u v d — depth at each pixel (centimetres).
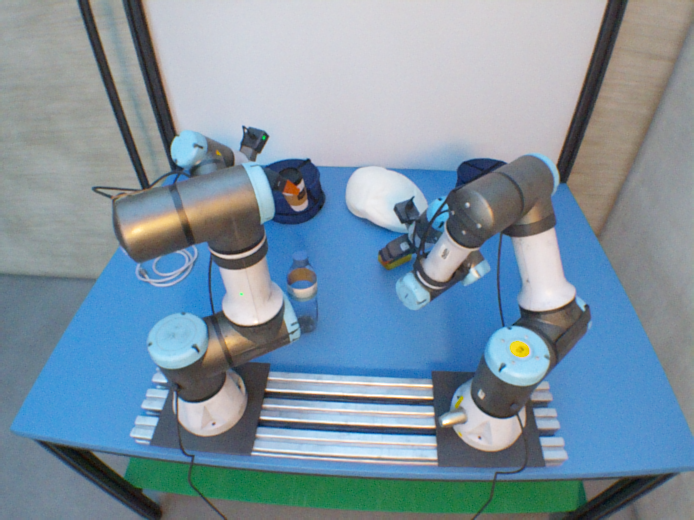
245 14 105.1
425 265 65.6
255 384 74.6
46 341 170.0
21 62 121.2
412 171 136.4
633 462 67.5
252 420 69.5
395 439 68.0
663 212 120.6
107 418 73.3
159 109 122.2
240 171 45.9
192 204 43.1
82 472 88.9
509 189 51.3
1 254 189.9
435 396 73.1
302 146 133.4
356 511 125.5
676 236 114.2
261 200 46.2
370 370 82.3
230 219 45.5
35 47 117.8
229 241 47.7
